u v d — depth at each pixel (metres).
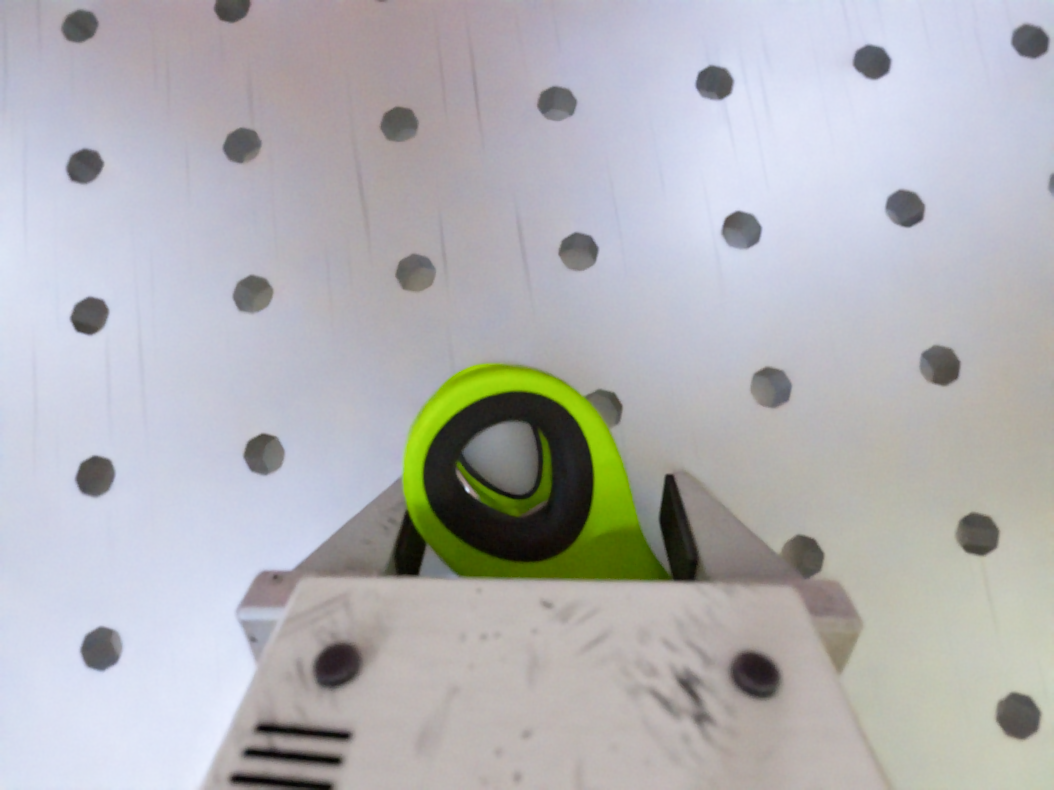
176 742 0.161
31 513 0.169
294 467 0.170
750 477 0.167
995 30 0.183
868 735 0.158
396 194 0.180
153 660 0.164
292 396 0.172
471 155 0.181
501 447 0.169
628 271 0.175
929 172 0.177
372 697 0.072
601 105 0.182
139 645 0.164
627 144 0.180
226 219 0.179
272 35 0.187
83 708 0.162
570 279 0.175
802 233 0.176
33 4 0.190
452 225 0.178
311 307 0.175
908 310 0.172
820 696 0.072
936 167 0.178
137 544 0.168
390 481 0.169
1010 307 0.172
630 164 0.179
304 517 0.168
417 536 0.138
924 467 0.166
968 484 0.166
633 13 0.186
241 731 0.069
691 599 0.085
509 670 0.075
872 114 0.180
